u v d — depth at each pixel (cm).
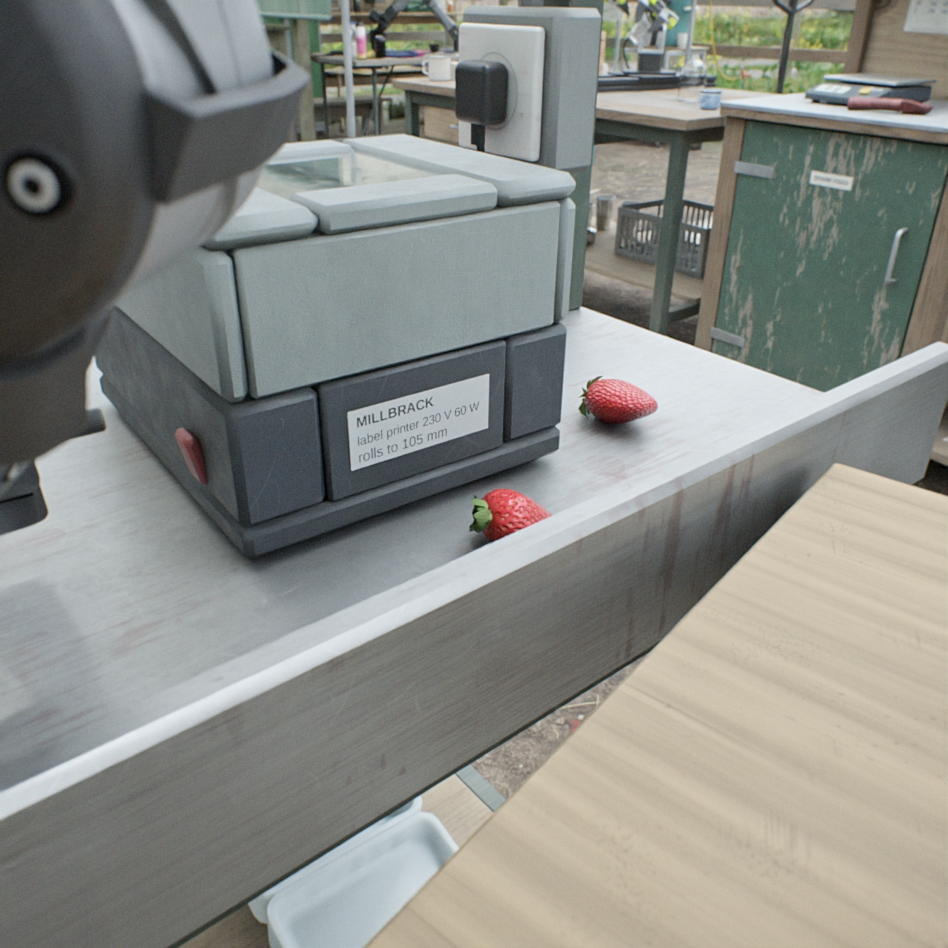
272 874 29.4
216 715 25.1
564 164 61.6
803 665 30.3
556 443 48.7
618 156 666.3
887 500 40.2
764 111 218.1
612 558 35.4
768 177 224.5
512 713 35.1
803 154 215.6
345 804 30.5
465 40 62.4
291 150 46.9
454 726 32.8
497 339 43.5
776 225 227.1
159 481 47.1
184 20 11.8
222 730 25.5
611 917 21.9
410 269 38.3
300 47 514.3
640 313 339.9
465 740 33.7
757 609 33.0
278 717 26.7
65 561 40.5
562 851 23.6
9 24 9.6
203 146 11.7
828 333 224.8
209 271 33.2
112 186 10.6
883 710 28.4
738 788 25.5
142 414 47.9
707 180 584.1
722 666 30.2
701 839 24.0
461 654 31.4
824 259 219.6
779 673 29.9
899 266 205.6
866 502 40.1
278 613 37.3
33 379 12.2
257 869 28.8
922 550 36.6
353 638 27.8
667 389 58.9
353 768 30.0
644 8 270.6
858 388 45.5
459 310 40.9
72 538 42.2
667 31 689.1
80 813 23.4
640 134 250.2
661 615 39.9
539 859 23.4
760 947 21.3
